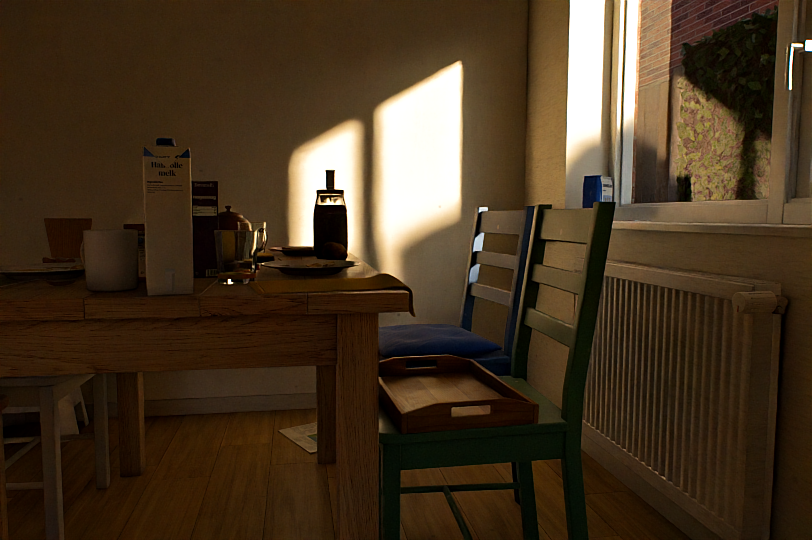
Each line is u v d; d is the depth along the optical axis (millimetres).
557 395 2577
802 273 1325
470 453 1228
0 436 1425
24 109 2520
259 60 2663
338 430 1051
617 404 1903
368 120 2766
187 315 934
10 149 2523
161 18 2581
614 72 2447
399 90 2779
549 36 2618
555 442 1260
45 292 969
